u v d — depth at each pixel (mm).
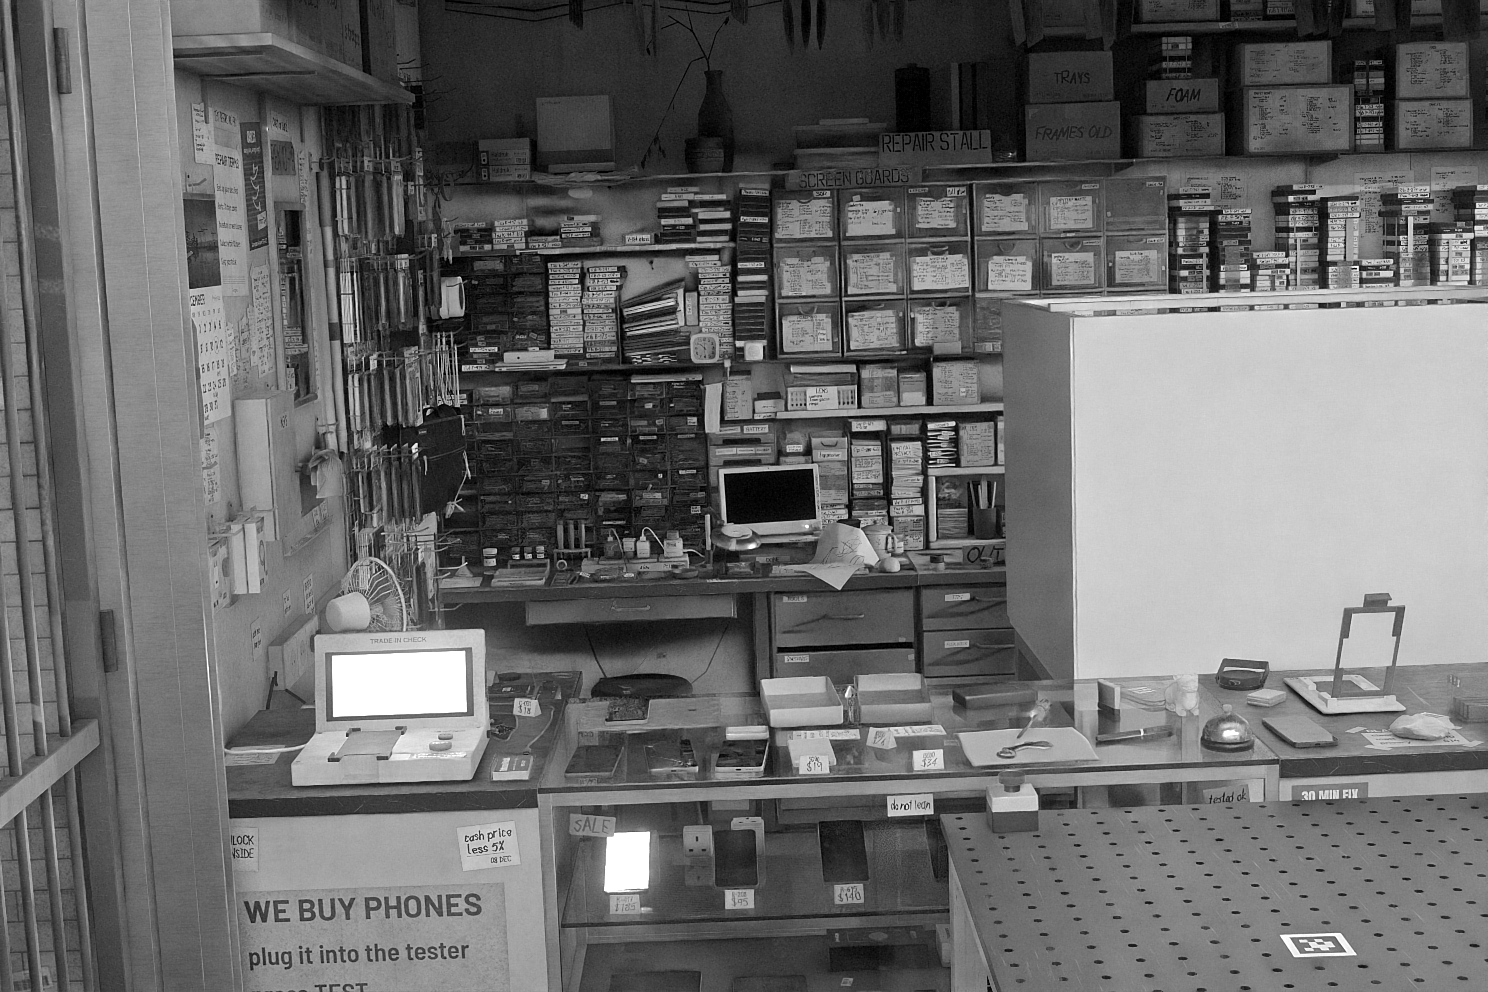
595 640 6313
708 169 5857
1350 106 5826
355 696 3261
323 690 3264
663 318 5910
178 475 2879
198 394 3100
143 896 2942
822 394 5945
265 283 3860
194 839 2957
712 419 5804
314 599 4217
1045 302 4535
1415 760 3038
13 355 2829
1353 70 5864
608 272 5945
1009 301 4489
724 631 6222
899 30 4076
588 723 3401
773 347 6188
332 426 4481
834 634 5670
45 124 2732
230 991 2991
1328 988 2278
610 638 6312
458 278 5670
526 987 3078
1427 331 3722
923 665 5682
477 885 3053
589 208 6119
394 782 3086
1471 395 3741
